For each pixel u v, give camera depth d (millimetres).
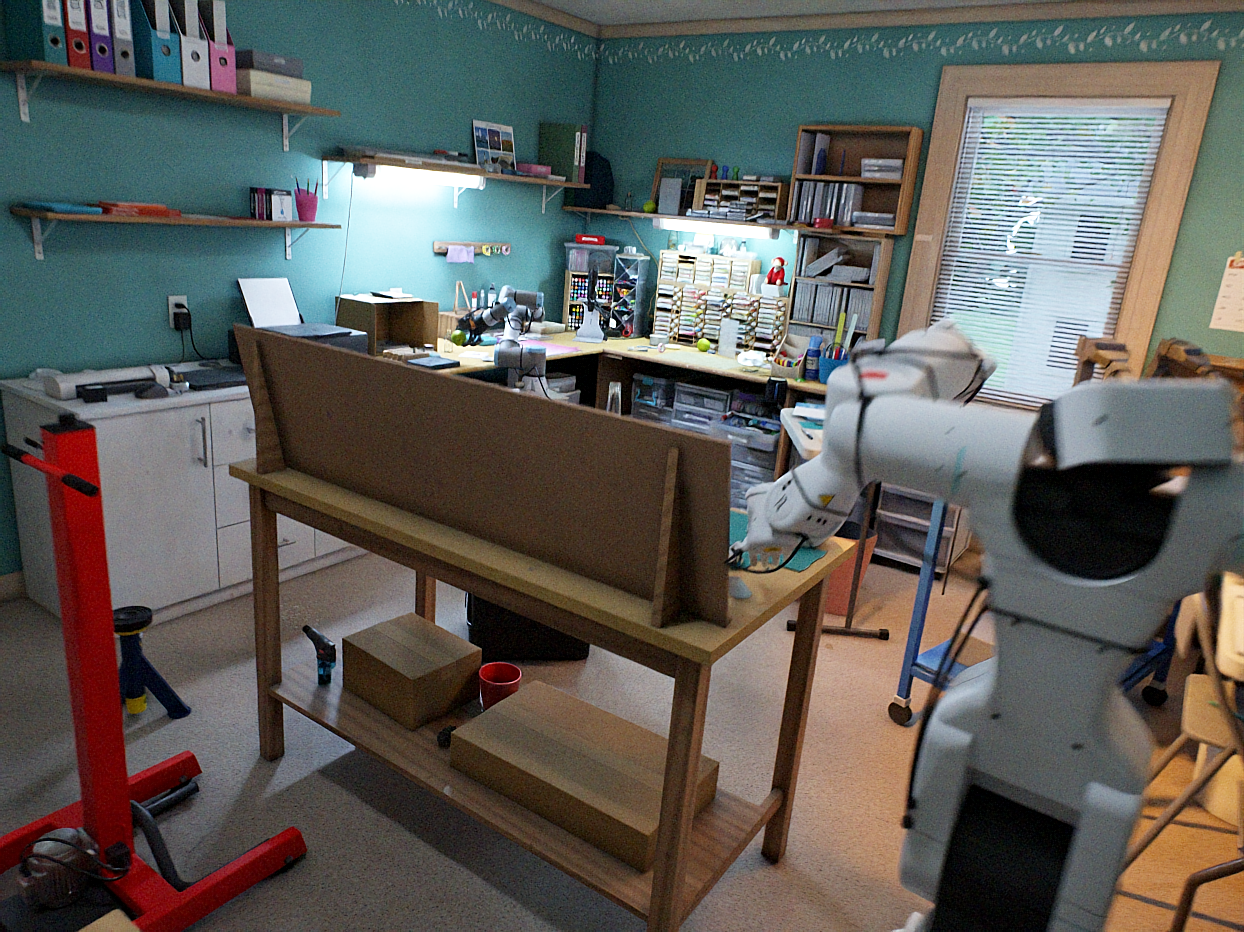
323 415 1879
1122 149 3563
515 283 4736
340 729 2051
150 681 2377
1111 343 2258
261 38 3262
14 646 2689
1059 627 796
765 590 1594
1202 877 1854
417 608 2630
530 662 2847
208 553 2953
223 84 2940
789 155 4345
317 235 3652
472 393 1570
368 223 3851
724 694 2753
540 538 1616
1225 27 3289
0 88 2632
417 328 3916
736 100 4448
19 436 2788
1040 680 822
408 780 2229
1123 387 694
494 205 4469
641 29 4660
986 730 871
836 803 2278
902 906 1949
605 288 4875
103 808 1725
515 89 4405
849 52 4087
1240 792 2120
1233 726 1820
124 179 2979
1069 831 893
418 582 2604
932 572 2526
